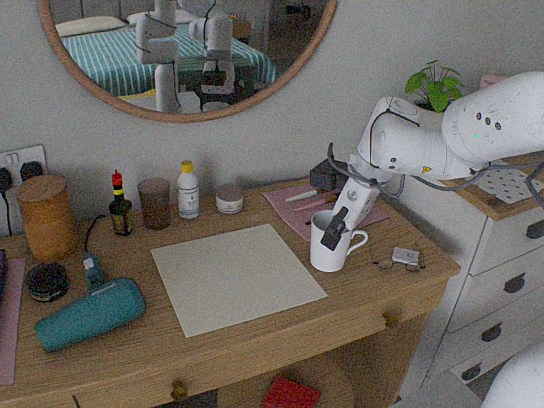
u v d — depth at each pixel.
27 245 0.935
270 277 0.895
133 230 1.009
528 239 1.081
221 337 0.760
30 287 0.781
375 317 0.919
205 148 1.104
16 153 0.888
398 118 0.676
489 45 1.342
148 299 0.826
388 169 0.659
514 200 0.967
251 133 1.139
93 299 0.712
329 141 1.259
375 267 0.939
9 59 0.794
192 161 1.107
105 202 1.057
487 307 1.166
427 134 0.652
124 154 1.019
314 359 1.105
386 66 1.212
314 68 1.121
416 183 1.162
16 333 0.715
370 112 1.270
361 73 1.189
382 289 0.881
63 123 0.917
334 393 1.017
